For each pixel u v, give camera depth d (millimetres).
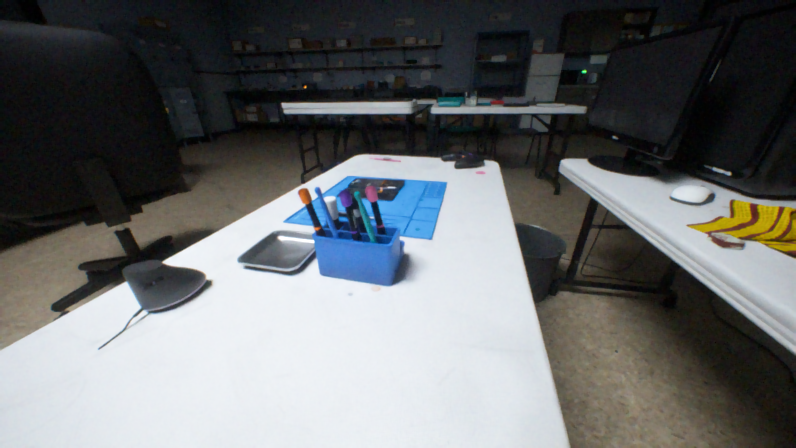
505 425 231
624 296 1237
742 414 788
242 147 4674
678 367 922
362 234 400
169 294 353
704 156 785
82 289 1152
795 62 590
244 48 5994
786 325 344
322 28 5779
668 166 953
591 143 4555
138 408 248
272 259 462
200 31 5452
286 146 4700
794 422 768
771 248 473
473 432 227
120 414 243
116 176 1001
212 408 247
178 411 245
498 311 349
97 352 302
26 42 742
